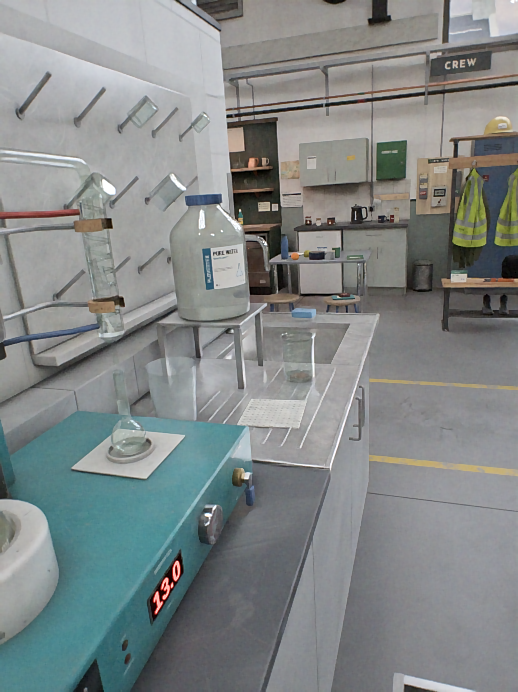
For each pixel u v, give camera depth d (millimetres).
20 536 533
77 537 638
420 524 2111
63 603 535
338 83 6124
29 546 519
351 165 6083
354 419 1642
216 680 556
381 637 1603
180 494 714
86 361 1262
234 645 597
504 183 5537
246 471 901
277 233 6779
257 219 6965
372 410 3181
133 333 1488
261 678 554
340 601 1467
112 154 1350
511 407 3097
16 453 862
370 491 2357
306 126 6395
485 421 2945
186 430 904
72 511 691
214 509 719
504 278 4528
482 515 2141
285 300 4328
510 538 1997
